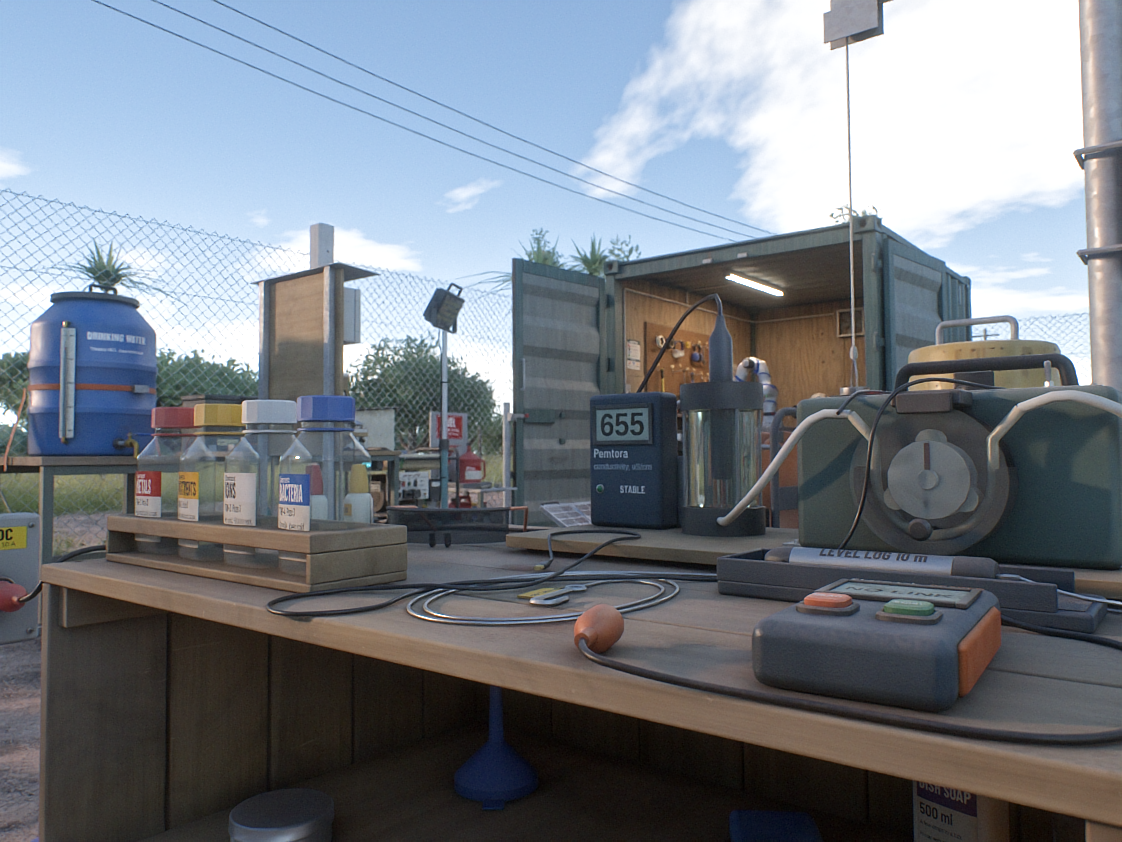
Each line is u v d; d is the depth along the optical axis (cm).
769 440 164.4
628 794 96.5
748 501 75.3
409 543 97.9
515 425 666.3
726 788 98.0
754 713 34.8
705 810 92.1
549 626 50.5
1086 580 55.6
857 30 122.4
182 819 89.2
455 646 45.8
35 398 362.1
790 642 36.0
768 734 34.4
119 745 84.4
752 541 80.4
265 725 97.3
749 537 84.1
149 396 384.0
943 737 30.5
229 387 3771.1
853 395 70.7
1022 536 62.5
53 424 358.1
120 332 369.4
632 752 107.0
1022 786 28.6
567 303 720.8
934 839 73.2
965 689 33.6
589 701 40.1
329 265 360.2
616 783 99.8
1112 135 101.8
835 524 71.2
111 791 83.7
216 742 92.5
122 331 370.1
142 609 84.7
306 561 62.2
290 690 100.0
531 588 64.6
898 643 33.7
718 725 35.8
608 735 109.4
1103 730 31.1
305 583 62.5
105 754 83.3
